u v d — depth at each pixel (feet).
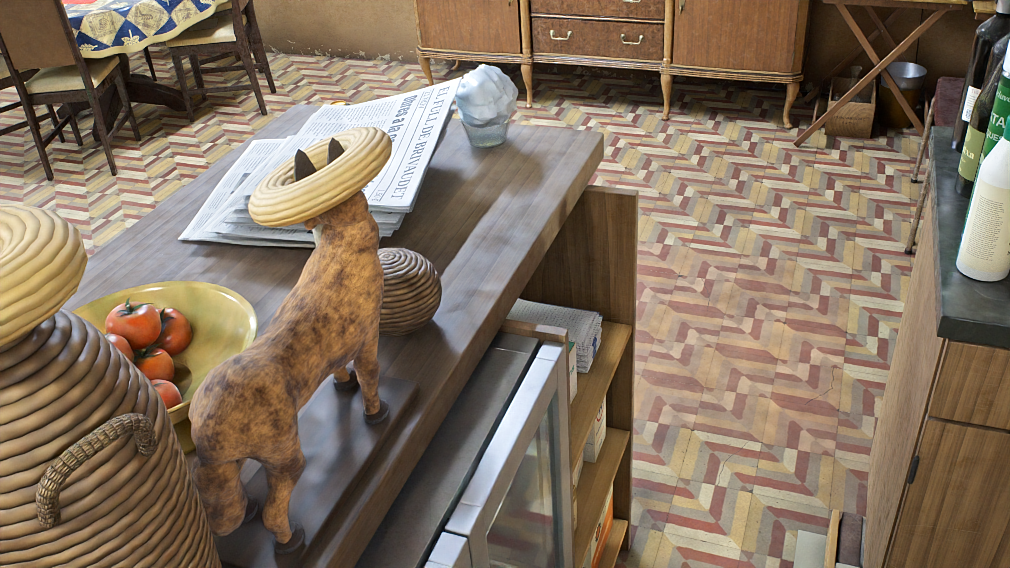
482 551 3.654
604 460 6.434
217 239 4.940
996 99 3.954
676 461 8.264
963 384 4.003
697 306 10.256
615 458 6.443
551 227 5.082
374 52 17.752
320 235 3.481
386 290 3.962
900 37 14.191
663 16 13.767
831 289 10.366
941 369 4.002
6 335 1.853
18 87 13.312
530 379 4.221
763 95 15.167
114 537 2.175
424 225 5.049
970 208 3.993
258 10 18.155
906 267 10.643
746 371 9.257
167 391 3.389
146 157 14.639
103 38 13.254
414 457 3.700
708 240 11.422
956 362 3.955
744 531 7.542
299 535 3.129
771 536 7.478
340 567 3.206
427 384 3.895
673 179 12.847
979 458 4.189
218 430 2.793
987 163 3.826
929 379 4.199
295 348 3.083
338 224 3.391
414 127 5.336
